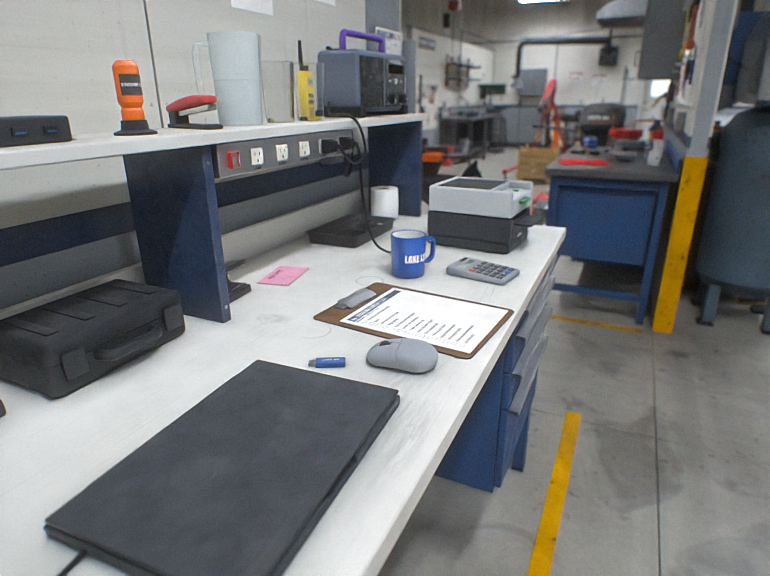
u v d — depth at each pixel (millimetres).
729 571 1450
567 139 12558
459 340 858
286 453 556
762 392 2332
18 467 572
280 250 1389
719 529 1594
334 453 555
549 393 2349
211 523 464
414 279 1160
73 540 458
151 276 985
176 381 748
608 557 1504
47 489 540
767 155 2604
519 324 1193
